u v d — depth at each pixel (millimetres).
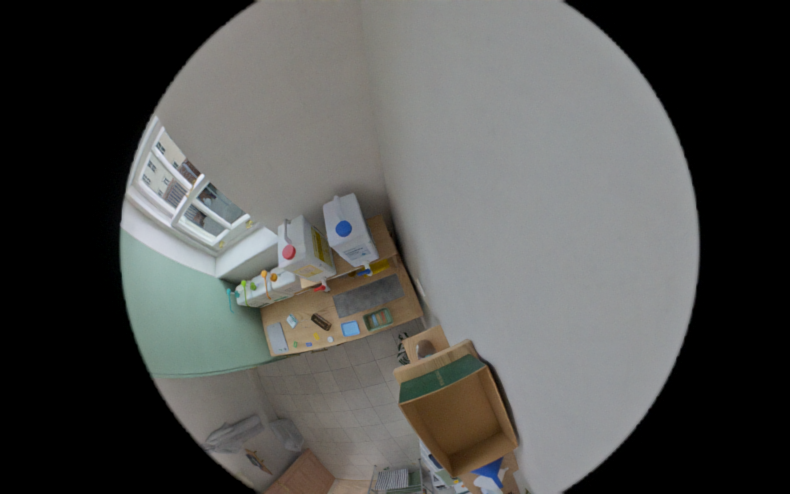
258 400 934
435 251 326
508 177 90
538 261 88
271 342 768
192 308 279
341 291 949
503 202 105
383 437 1090
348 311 906
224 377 662
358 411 1249
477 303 209
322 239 661
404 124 213
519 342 128
